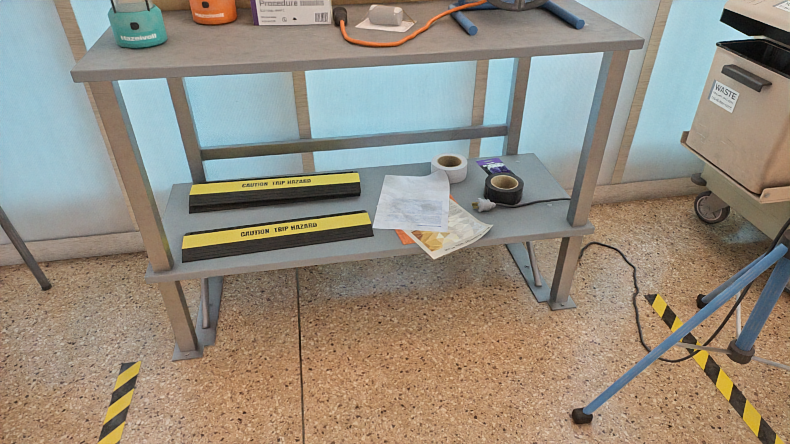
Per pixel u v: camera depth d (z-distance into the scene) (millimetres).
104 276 1813
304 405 1401
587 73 1843
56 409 1398
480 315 1664
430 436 1330
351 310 1681
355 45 1195
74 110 1616
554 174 2058
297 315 1664
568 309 1687
